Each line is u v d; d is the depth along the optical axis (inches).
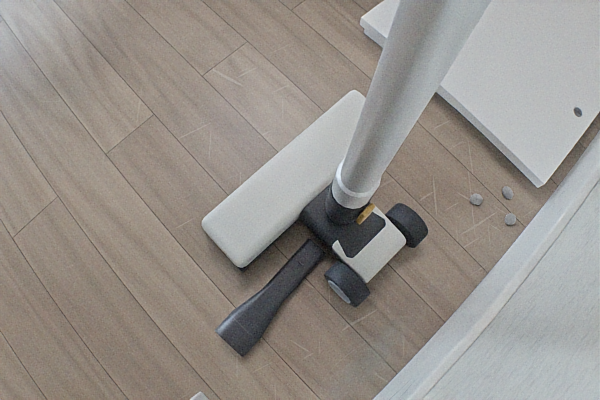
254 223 18.37
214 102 22.07
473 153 21.59
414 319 19.26
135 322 18.96
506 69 21.65
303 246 19.67
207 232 18.45
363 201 14.49
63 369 18.24
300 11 23.80
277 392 18.28
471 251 20.18
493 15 22.66
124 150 21.26
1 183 20.65
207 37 23.20
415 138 21.74
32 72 22.52
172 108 21.94
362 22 22.56
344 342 18.94
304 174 19.02
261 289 19.04
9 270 19.42
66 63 22.68
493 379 11.97
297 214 18.80
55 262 19.61
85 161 21.06
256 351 18.76
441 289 19.66
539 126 20.76
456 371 14.75
